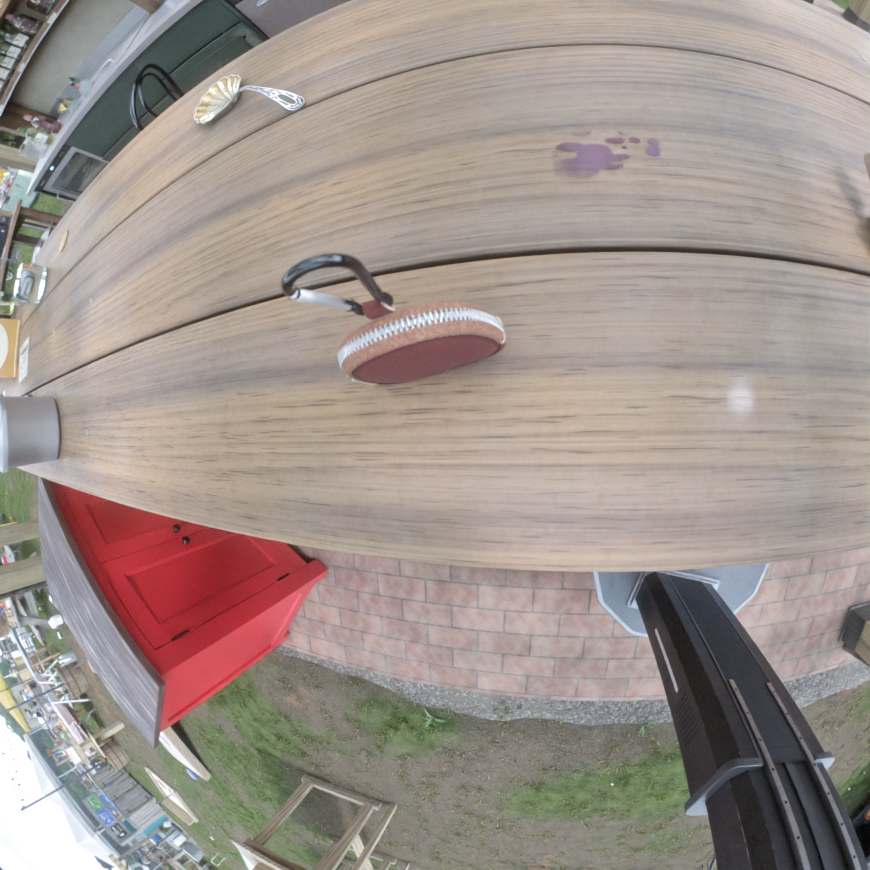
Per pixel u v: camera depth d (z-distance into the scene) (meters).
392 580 1.382
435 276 0.237
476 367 0.233
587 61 0.185
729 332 0.182
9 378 0.677
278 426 0.284
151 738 0.733
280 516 0.290
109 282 0.380
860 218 0.128
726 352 0.183
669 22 0.152
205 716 2.030
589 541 0.218
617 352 0.206
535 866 1.288
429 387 0.243
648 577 0.835
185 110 0.328
